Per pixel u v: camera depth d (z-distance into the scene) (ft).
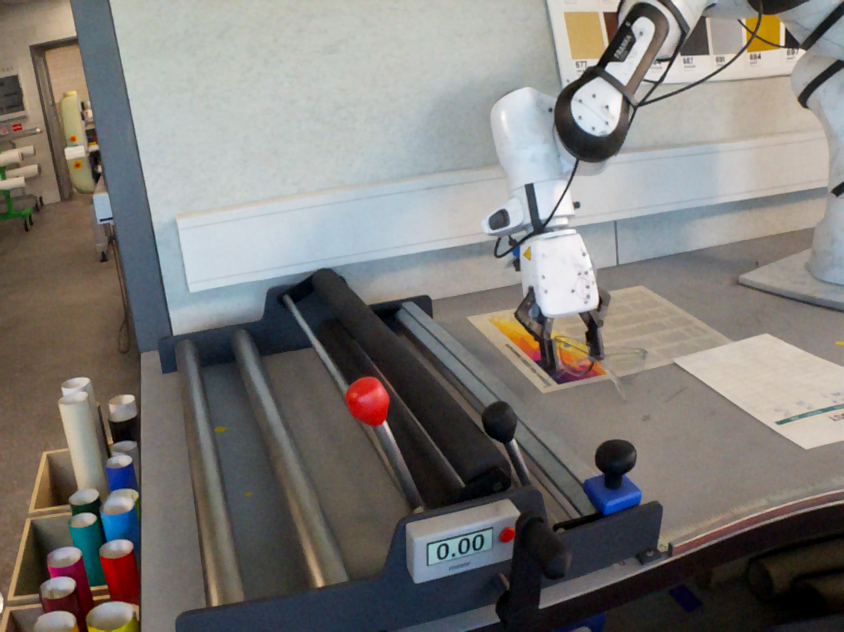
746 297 3.410
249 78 4.205
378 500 2.654
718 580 4.299
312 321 4.136
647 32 2.612
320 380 3.745
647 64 2.611
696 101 4.061
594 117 2.654
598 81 2.675
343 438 3.146
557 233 2.999
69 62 44.329
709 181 4.031
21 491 9.911
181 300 4.569
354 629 2.003
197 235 4.272
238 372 4.052
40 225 30.046
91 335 15.584
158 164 4.355
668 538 1.946
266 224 4.244
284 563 2.436
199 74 4.208
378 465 2.880
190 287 4.354
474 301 4.328
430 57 4.122
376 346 2.906
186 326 4.611
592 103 2.659
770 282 3.392
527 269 3.096
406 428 2.783
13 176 33.733
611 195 4.106
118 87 4.229
